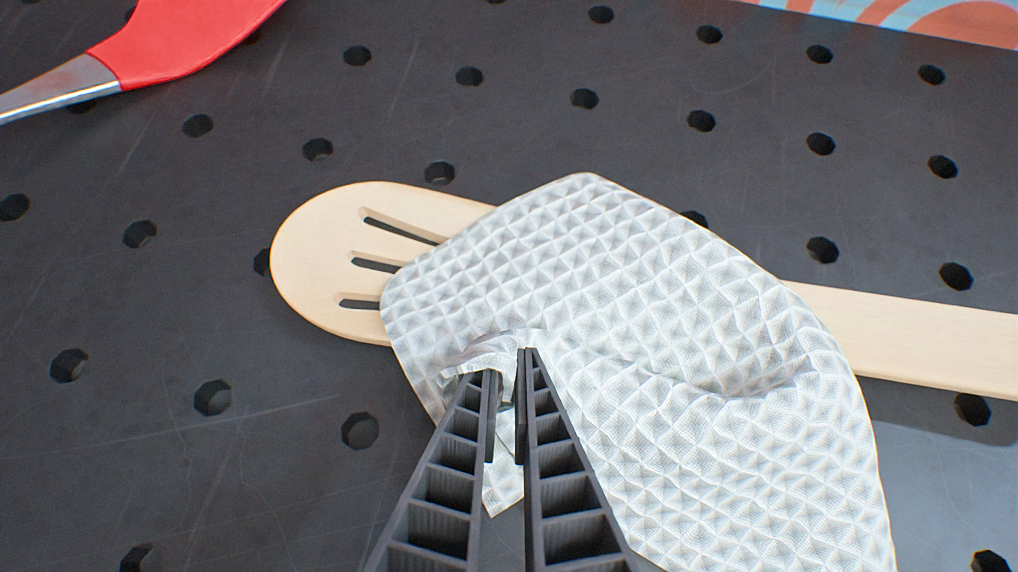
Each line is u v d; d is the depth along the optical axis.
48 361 0.206
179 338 0.211
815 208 0.244
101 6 0.275
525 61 0.271
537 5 0.286
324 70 0.265
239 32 0.257
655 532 0.180
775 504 0.177
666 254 0.193
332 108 0.256
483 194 0.241
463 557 0.105
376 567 0.092
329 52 0.269
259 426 0.199
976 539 0.193
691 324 0.188
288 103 0.256
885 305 0.194
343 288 0.214
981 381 0.181
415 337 0.197
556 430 0.133
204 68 0.263
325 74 0.264
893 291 0.230
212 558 0.183
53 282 0.218
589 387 0.170
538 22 0.282
